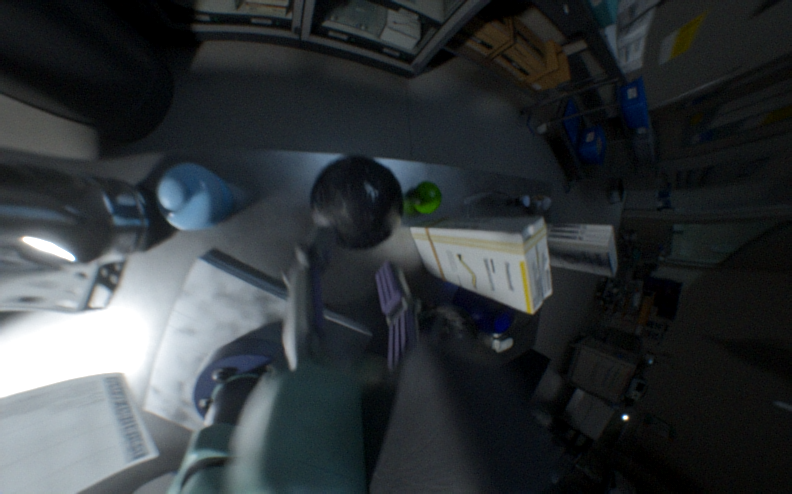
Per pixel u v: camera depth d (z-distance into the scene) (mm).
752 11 1098
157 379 235
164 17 535
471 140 1530
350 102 1117
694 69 1265
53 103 416
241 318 289
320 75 1025
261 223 299
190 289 254
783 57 1863
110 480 220
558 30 1171
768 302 2368
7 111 525
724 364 2350
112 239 134
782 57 1866
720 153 1650
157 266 242
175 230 249
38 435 188
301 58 967
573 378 2848
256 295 295
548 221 637
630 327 3935
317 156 320
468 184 463
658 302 3306
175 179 174
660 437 2437
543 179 2026
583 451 2595
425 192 359
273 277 316
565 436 3650
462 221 317
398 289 110
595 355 2588
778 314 2312
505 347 580
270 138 975
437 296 467
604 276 3463
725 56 1201
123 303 218
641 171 2523
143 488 386
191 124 806
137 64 467
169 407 243
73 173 110
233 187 276
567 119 1721
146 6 506
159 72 581
